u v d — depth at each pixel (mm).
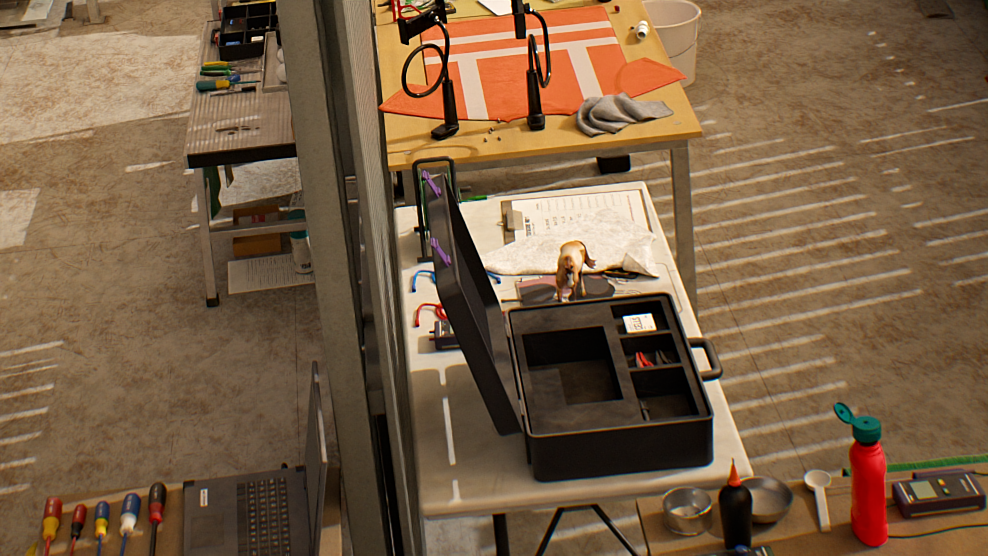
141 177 6595
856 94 6549
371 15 5830
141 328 5606
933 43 6879
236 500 3381
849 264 5474
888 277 5381
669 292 3992
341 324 3215
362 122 3232
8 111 7300
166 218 6272
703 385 3469
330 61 4341
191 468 4895
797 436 4717
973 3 7186
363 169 3095
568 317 3760
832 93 6579
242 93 5904
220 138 5602
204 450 4965
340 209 3140
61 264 6050
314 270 3179
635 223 4288
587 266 4057
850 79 6671
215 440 5003
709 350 3598
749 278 5466
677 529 3109
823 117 6408
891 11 7206
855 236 5623
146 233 6186
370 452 3305
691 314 3908
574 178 6197
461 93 4947
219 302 5698
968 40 6868
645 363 3618
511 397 3493
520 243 4265
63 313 5747
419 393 3746
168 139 6874
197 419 5108
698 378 3494
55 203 6479
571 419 3426
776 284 5417
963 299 5225
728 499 3012
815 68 6794
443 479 3467
